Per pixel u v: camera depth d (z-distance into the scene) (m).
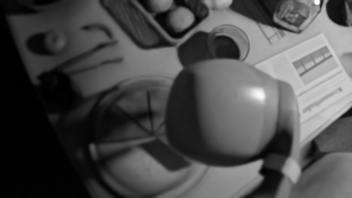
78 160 0.685
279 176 0.361
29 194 1.117
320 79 0.986
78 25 0.799
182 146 0.332
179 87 0.343
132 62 0.820
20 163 1.147
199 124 0.329
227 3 0.939
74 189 1.202
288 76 0.954
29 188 1.126
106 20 0.833
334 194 0.737
